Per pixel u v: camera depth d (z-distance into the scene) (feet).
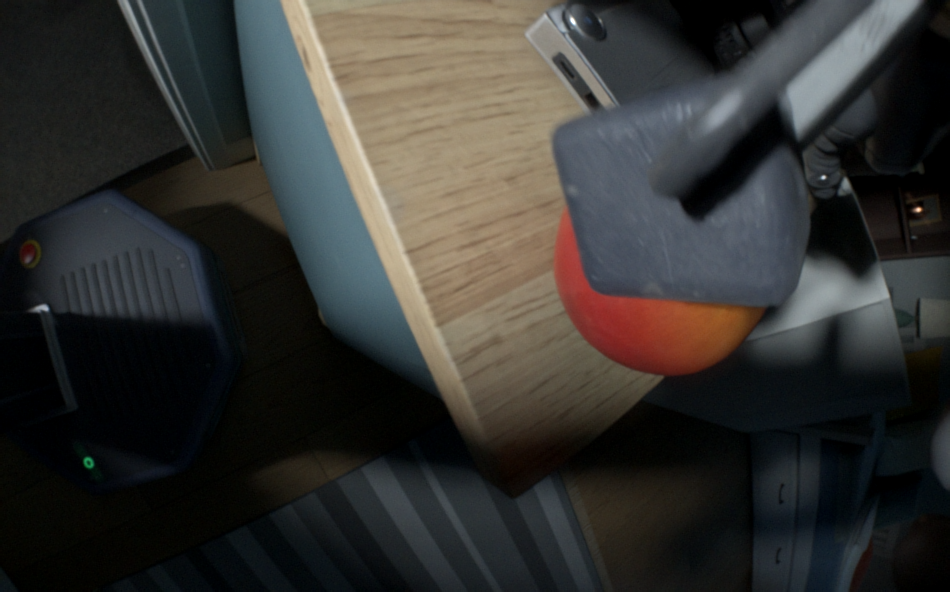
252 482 2.519
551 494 3.572
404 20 0.373
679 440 4.460
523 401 0.417
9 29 1.536
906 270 4.172
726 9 0.491
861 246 1.481
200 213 2.441
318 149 0.673
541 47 0.435
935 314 3.386
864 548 4.668
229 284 2.530
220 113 1.874
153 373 1.639
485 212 0.405
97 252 1.519
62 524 1.792
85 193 2.032
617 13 0.449
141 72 2.178
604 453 3.888
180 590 2.144
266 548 2.492
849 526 3.711
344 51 0.346
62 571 1.714
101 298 1.525
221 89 1.658
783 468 4.652
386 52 0.364
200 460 2.367
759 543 5.417
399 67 0.370
